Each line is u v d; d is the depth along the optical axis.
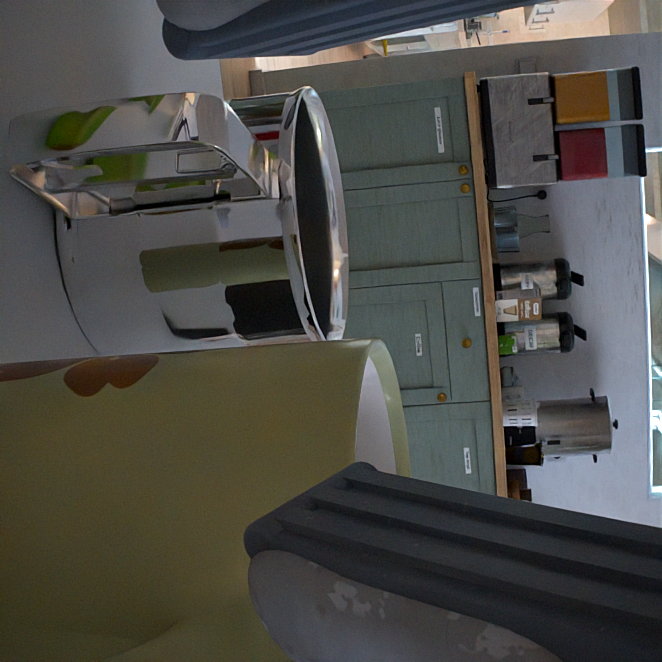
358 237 3.062
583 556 0.059
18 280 0.267
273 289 0.289
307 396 0.152
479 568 0.059
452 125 2.910
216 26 0.058
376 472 0.077
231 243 0.284
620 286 3.413
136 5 0.374
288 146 0.281
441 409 3.153
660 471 8.548
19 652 0.142
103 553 0.141
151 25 0.392
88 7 0.325
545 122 2.971
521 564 0.060
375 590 0.063
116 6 0.352
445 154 2.945
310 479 0.140
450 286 3.042
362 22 0.058
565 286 3.207
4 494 0.150
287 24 0.056
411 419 3.180
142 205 0.288
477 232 2.982
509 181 3.041
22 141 0.240
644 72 3.202
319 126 0.350
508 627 0.056
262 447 0.146
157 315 0.300
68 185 0.269
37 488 0.149
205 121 0.236
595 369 3.508
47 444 0.155
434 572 0.061
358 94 2.936
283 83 3.441
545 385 3.558
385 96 2.923
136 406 0.158
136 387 0.164
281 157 0.281
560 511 0.066
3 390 0.171
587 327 3.473
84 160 0.270
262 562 0.069
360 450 0.221
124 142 0.235
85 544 0.142
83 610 0.139
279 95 0.307
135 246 0.289
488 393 3.110
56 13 0.299
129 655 0.107
